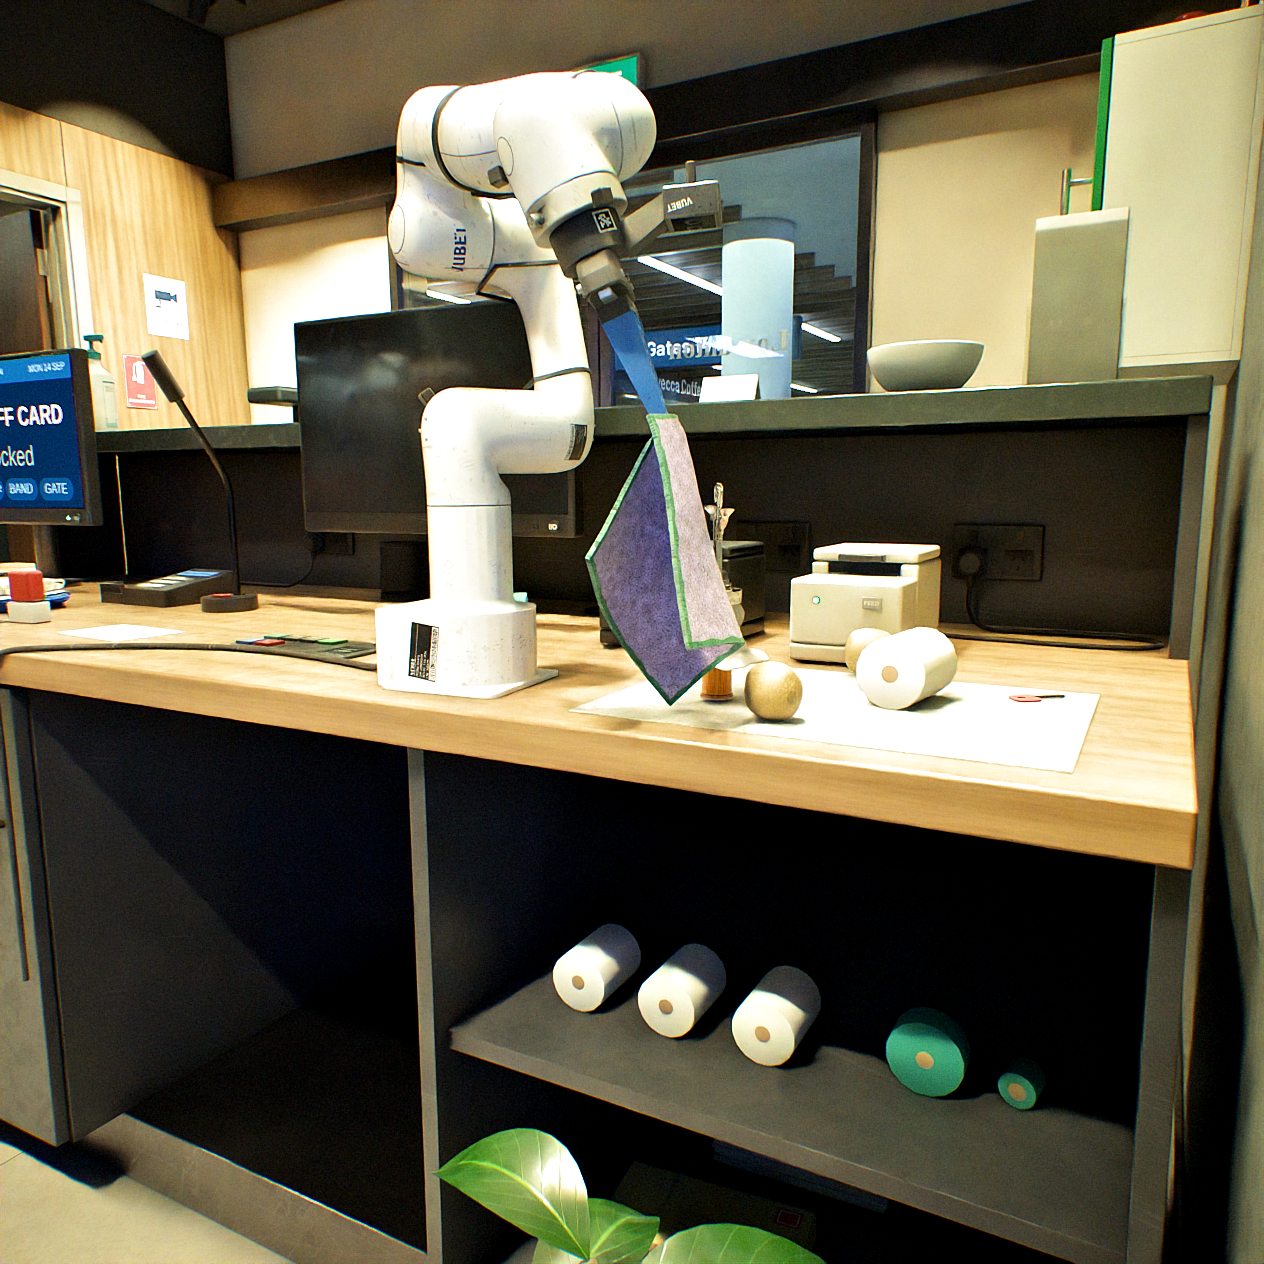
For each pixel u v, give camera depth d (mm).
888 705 835
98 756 1288
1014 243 3092
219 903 1472
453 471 898
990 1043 942
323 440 1459
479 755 839
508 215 957
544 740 804
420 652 916
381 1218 1158
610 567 766
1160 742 729
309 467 1480
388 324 1370
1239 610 1009
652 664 825
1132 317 1444
